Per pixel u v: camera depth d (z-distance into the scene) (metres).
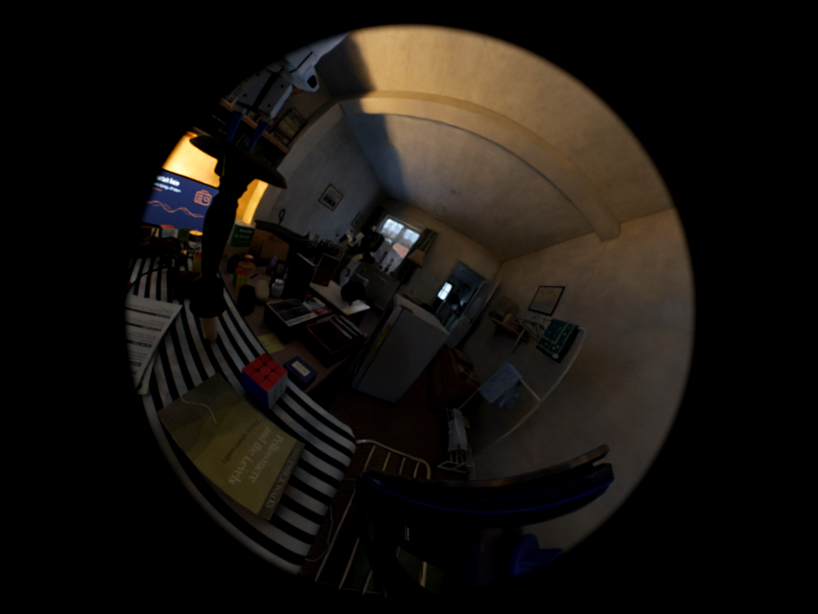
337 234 2.669
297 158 0.746
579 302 0.748
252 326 0.271
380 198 3.070
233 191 0.061
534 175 0.738
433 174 1.663
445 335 1.084
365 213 3.032
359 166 1.801
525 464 0.461
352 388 1.146
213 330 0.111
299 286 0.447
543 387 0.771
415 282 3.515
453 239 3.237
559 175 0.469
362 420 0.910
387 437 0.874
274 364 0.163
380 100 0.463
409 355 1.097
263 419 0.104
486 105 0.340
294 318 0.355
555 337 0.712
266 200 0.805
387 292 3.636
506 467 0.553
